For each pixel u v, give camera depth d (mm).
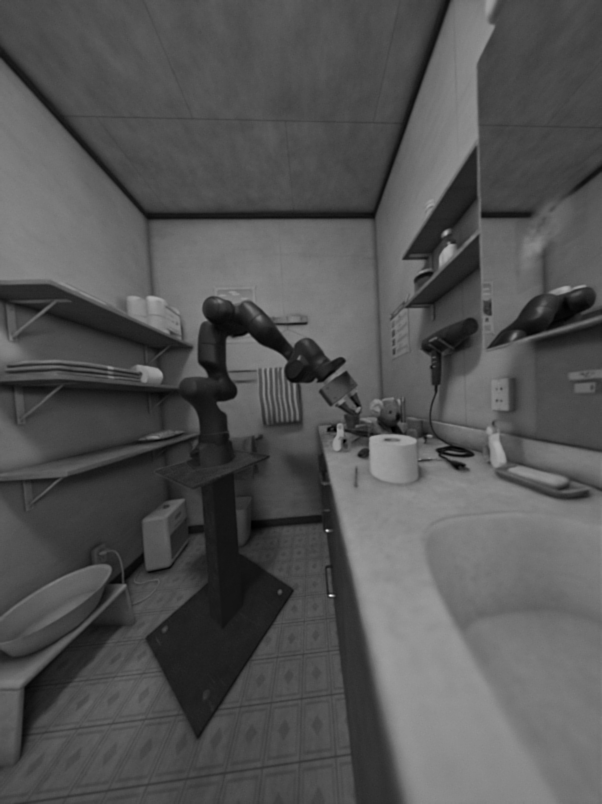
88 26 636
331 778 449
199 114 841
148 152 957
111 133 884
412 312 932
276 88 782
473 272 583
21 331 667
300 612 804
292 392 1266
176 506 1139
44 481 724
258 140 934
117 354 1026
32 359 710
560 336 382
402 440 439
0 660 549
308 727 520
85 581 741
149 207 1219
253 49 693
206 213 1272
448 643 141
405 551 226
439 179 704
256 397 1340
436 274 591
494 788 89
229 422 1335
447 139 657
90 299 692
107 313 779
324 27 659
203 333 723
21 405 674
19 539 656
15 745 489
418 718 109
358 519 290
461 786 90
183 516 1191
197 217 1276
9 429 648
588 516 270
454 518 282
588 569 247
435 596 174
